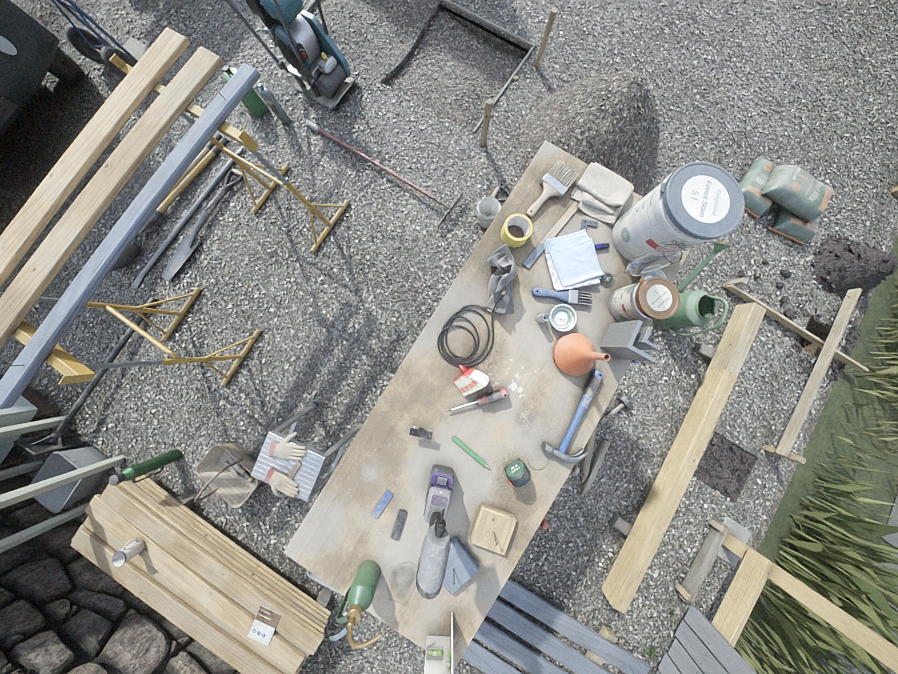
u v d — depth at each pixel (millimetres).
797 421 1336
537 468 646
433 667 544
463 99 1678
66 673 992
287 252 1520
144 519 1197
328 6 1686
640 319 608
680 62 1644
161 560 1180
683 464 1273
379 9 1721
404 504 637
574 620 1281
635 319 620
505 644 1265
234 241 1527
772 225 1547
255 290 1498
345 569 622
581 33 1661
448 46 1736
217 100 799
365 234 1528
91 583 1209
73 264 1507
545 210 709
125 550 1120
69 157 786
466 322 679
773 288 1507
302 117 1603
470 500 638
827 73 1652
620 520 1341
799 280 1515
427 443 651
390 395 662
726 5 1699
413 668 1312
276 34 1246
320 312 1488
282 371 1449
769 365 1462
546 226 704
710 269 1519
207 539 1243
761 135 1600
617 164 1373
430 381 665
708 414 1296
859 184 1573
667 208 507
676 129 1603
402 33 1716
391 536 624
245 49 1653
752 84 1640
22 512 1268
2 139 1589
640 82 1162
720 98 1628
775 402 1441
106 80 1631
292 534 1370
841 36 1679
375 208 1544
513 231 703
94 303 1075
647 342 567
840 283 1464
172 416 1430
